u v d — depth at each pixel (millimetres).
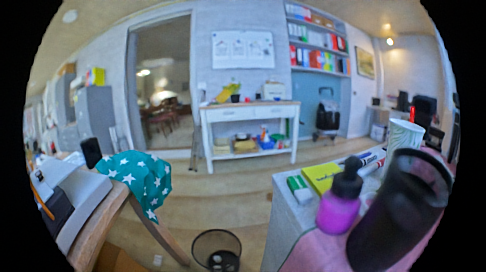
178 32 2864
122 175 256
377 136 2005
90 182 148
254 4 1501
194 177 1472
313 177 191
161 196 387
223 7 1467
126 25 1235
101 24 931
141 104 5375
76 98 865
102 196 155
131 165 313
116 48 1326
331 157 1705
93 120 1100
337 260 60
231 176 1499
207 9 1444
